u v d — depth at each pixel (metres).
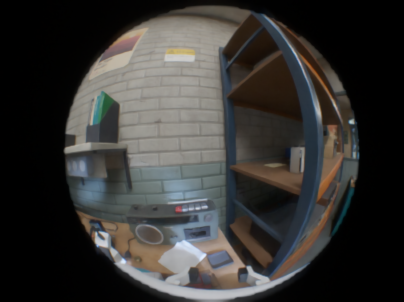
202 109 0.574
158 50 0.446
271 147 0.747
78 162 0.181
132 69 0.412
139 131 0.474
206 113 0.579
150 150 0.499
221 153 0.618
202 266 0.251
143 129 0.481
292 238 0.170
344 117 1.841
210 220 0.380
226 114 0.540
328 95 0.232
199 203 0.433
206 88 0.572
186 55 0.507
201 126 0.574
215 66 0.577
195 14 0.456
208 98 0.581
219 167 0.620
